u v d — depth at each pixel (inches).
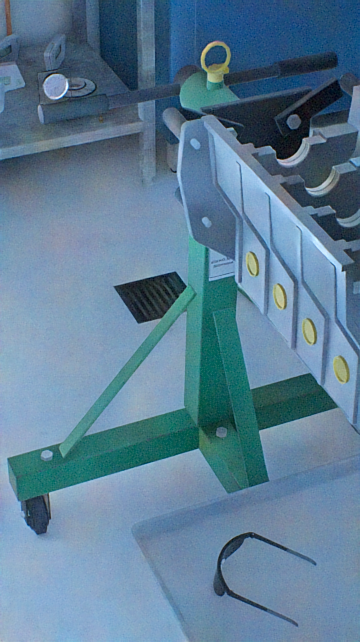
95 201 134.80
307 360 70.00
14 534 95.24
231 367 88.70
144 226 130.79
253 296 75.22
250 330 116.30
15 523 96.18
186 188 71.99
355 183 71.01
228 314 88.59
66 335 115.50
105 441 93.86
